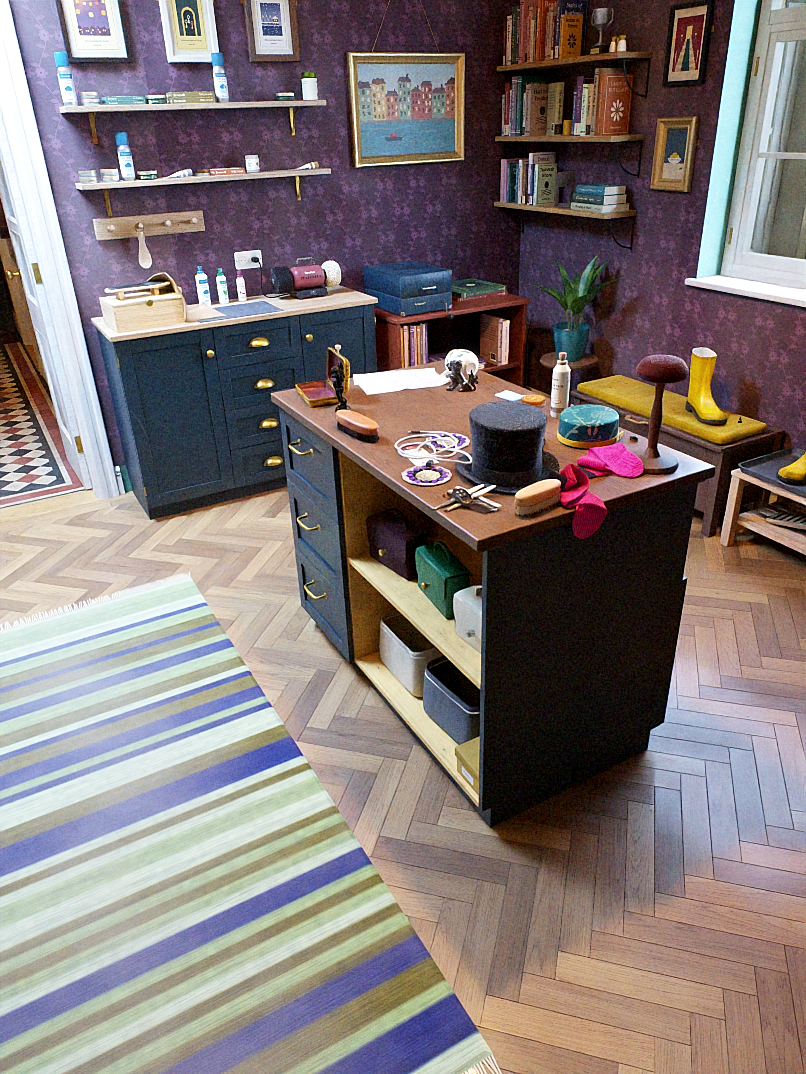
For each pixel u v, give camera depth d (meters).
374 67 3.826
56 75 3.225
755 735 2.350
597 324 4.261
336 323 3.801
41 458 4.538
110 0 3.205
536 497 1.687
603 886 1.909
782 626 2.837
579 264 4.262
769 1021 1.615
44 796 2.220
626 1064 1.551
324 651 2.794
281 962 1.758
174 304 3.432
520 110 4.069
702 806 2.118
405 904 1.883
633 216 3.831
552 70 4.067
